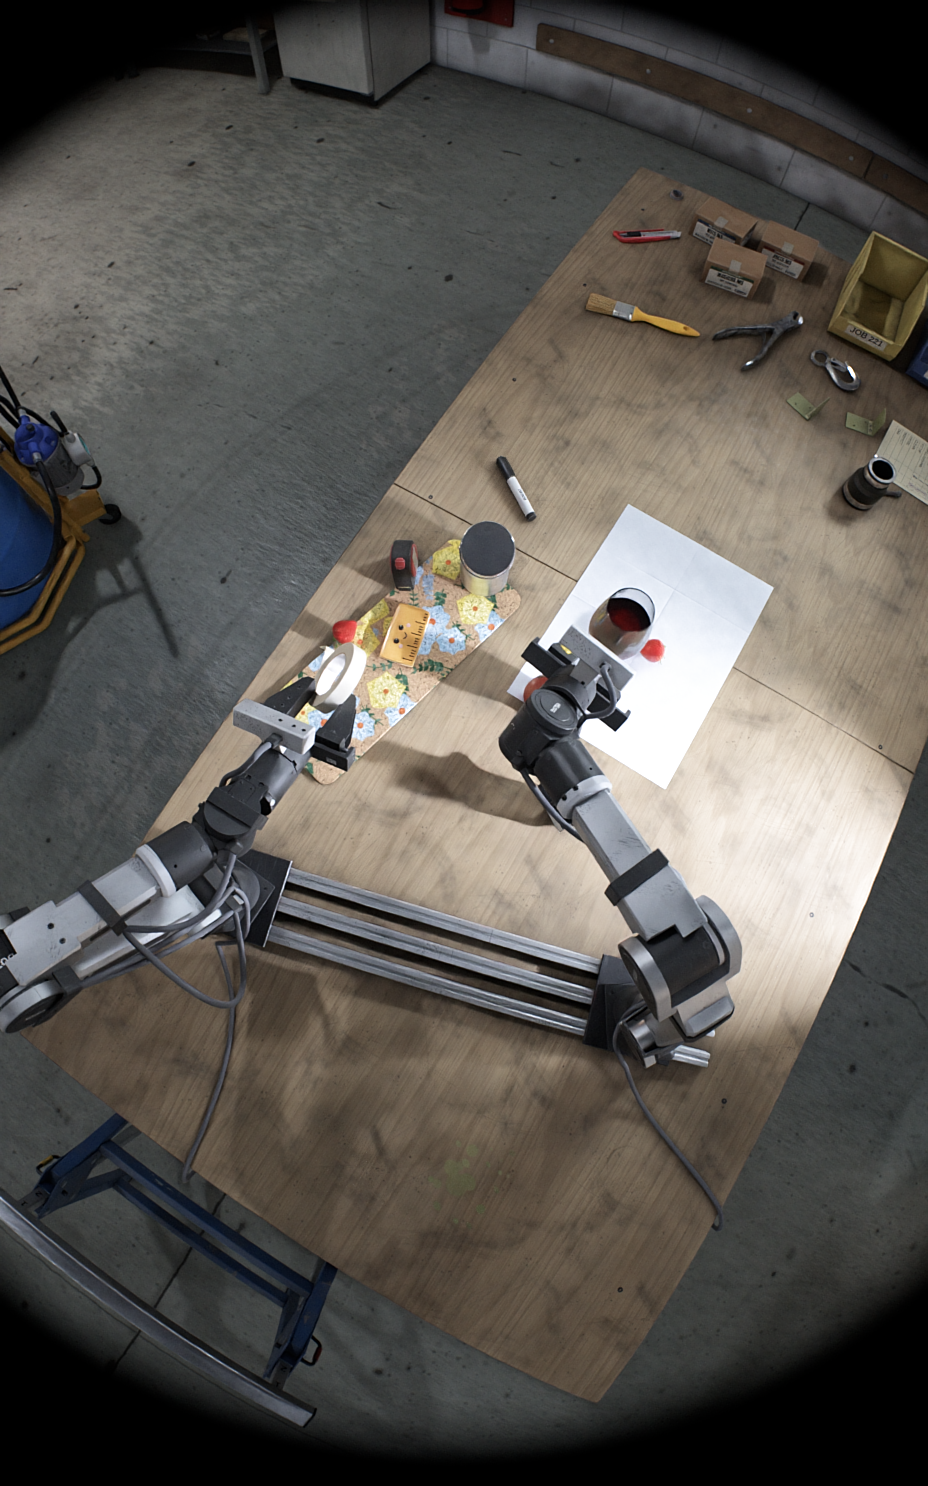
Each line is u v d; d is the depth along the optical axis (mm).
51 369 2275
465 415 1182
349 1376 1461
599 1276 825
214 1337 1482
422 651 1058
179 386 2241
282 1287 1526
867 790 1004
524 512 1117
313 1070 899
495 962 920
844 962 1744
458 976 934
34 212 2542
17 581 1792
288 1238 1561
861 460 1167
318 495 2118
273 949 942
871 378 1222
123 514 2103
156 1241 1549
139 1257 1536
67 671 1960
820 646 1068
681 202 1350
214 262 2408
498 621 1072
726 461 1161
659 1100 889
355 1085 895
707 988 558
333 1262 830
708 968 540
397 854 978
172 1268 1531
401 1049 908
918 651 1067
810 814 995
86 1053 900
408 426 2189
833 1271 1521
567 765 614
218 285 2373
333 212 2480
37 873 1801
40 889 1789
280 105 2711
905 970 1735
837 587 1096
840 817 993
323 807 996
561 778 612
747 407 1194
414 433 2182
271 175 2554
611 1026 888
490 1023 917
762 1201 1581
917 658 1063
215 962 937
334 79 2561
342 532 2083
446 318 2318
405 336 2295
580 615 1079
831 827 989
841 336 1245
